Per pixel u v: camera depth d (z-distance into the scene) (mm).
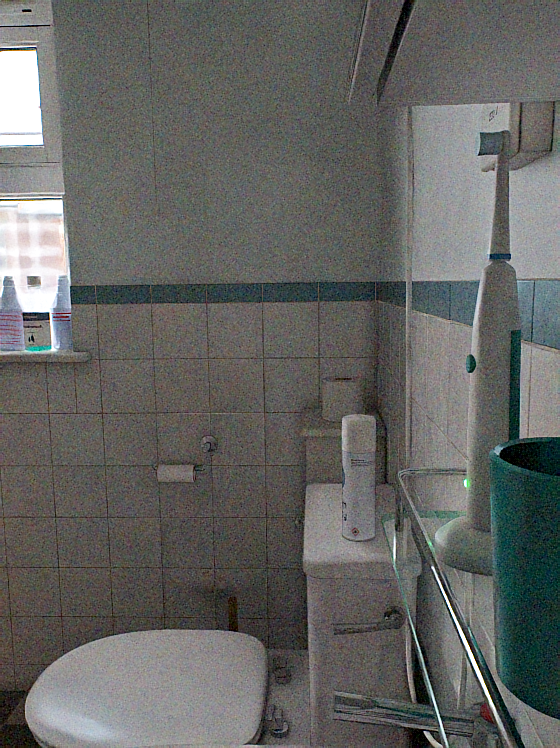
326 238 1694
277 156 1671
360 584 972
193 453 1785
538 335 490
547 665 241
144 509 1816
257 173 1680
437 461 891
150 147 1685
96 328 1749
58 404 1785
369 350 1718
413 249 1164
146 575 1844
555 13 283
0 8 1790
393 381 1373
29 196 1875
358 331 1713
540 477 231
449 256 859
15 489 1827
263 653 1297
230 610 1579
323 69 1635
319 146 1662
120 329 1746
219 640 1341
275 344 1730
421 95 402
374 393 1736
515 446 279
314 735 1025
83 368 1766
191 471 1700
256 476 1785
